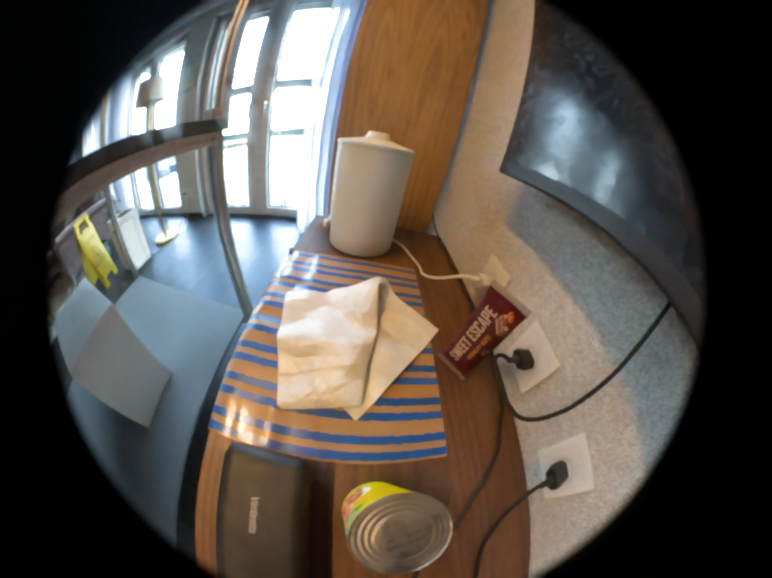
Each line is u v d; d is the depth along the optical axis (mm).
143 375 242
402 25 247
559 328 196
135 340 233
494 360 222
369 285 342
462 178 538
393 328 329
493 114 342
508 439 200
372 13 211
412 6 181
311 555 64
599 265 139
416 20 227
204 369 424
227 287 964
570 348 170
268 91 936
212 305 601
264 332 272
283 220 1683
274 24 472
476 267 442
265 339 265
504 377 285
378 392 238
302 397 210
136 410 179
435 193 650
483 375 288
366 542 56
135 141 76
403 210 697
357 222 415
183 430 266
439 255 567
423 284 445
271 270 1149
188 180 1244
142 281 544
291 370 236
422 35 271
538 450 151
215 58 536
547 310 224
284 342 249
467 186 507
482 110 388
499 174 355
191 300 584
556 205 209
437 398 249
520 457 174
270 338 269
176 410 294
